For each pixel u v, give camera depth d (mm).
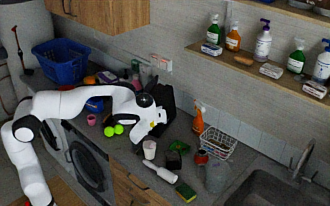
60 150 2444
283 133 1562
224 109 1798
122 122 1185
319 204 1407
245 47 1512
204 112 1913
